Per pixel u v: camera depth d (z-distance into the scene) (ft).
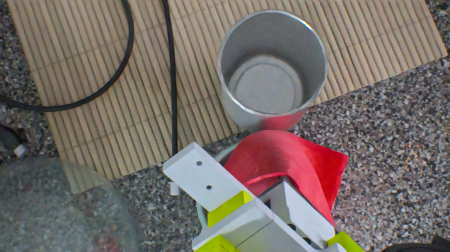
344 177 2.318
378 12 2.378
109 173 2.298
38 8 2.371
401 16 2.377
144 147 2.311
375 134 2.338
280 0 2.381
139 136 2.315
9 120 2.335
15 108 2.340
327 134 2.336
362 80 2.346
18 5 2.372
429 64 2.371
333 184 2.294
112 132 2.317
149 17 2.370
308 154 2.300
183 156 1.397
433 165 2.325
